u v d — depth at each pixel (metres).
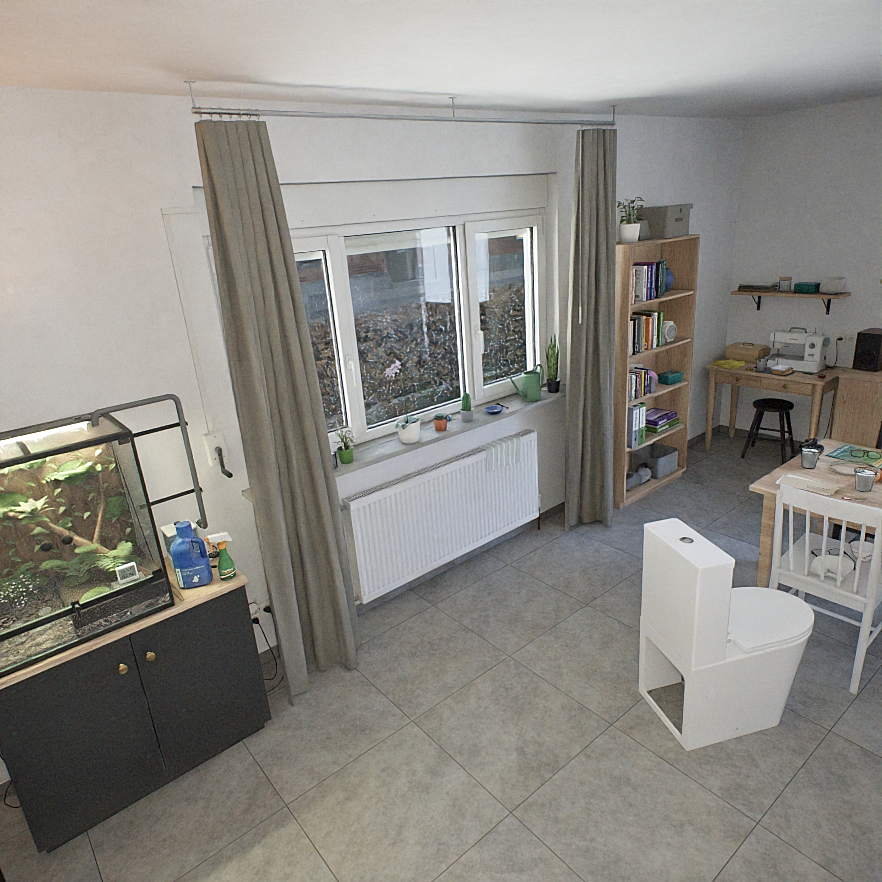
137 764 2.421
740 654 2.462
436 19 1.727
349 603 3.146
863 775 2.391
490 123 3.417
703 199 4.860
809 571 2.826
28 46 1.712
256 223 2.428
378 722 2.800
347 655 3.074
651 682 2.853
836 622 3.212
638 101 3.547
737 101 3.922
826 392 4.714
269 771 2.599
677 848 2.174
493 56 2.200
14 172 2.181
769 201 4.994
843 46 2.572
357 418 3.365
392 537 3.456
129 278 2.468
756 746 2.541
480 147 3.408
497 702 2.858
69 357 2.398
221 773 2.610
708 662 2.413
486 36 1.937
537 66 2.418
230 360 2.478
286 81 2.334
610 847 2.193
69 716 2.224
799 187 4.810
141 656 2.339
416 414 3.675
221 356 2.758
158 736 2.450
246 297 2.452
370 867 2.189
